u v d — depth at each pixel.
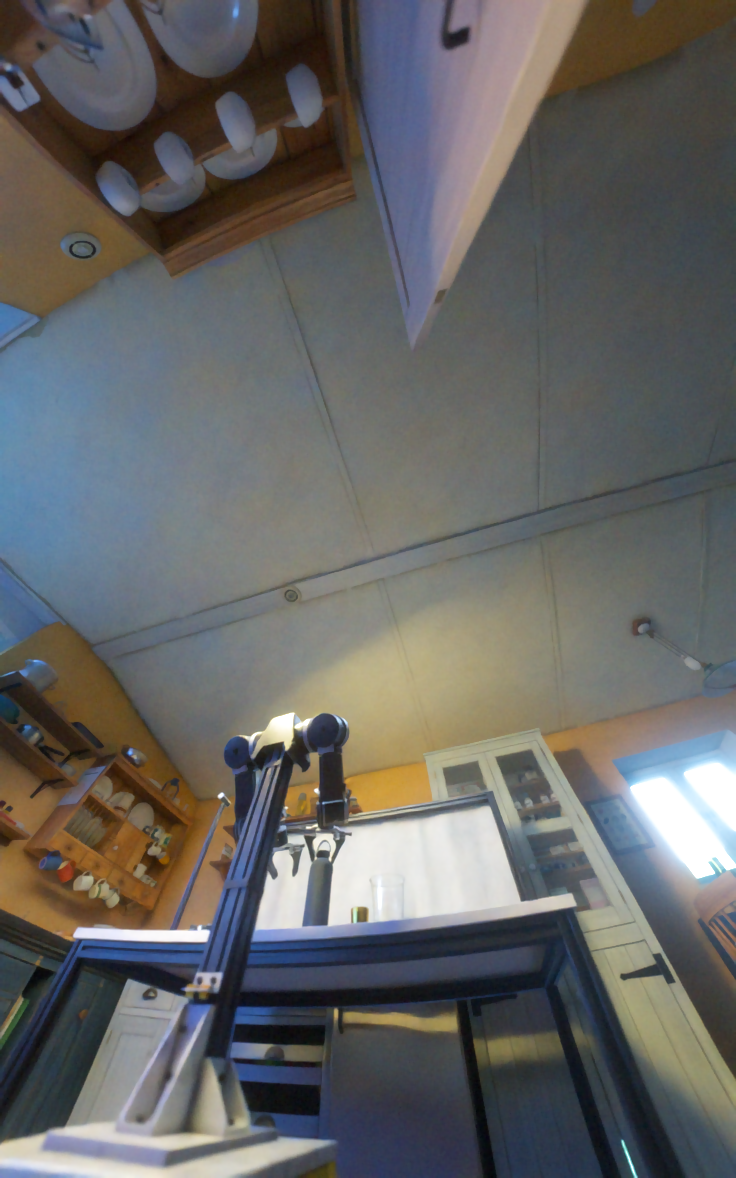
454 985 1.000
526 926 0.610
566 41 0.209
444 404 1.575
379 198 0.820
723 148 0.968
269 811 0.702
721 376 1.511
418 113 0.440
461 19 0.276
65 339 1.258
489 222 1.137
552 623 2.264
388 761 2.777
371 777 2.781
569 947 0.557
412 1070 0.937
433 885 1.360
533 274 1.252
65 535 1.849
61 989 0.660
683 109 0.909
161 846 2.326
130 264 1.129
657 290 1.282
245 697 2.585
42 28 0.433
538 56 0.215
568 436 1.700
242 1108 0.332
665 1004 0.960
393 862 1.479
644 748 2.252
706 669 1.698
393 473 1.781
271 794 0.735
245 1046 1.137
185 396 1.467
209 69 0.592
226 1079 0.360
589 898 1.341
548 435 1.693
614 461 1.796
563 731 2.604
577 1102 0.834
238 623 2.349
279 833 0.989
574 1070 0.749
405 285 0.908
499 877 1.317
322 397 1.519
